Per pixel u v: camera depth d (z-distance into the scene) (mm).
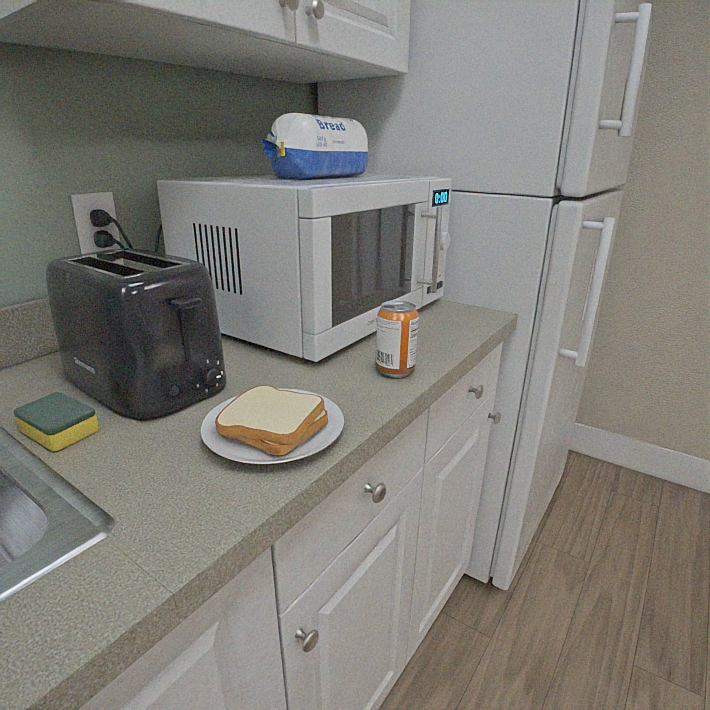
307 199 690
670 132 1588
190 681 468
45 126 762
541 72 922
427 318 1045
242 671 548
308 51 816
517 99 964
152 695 429
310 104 1263
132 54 816
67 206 824
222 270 849
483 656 1254
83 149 822
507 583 1390
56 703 312
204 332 661
